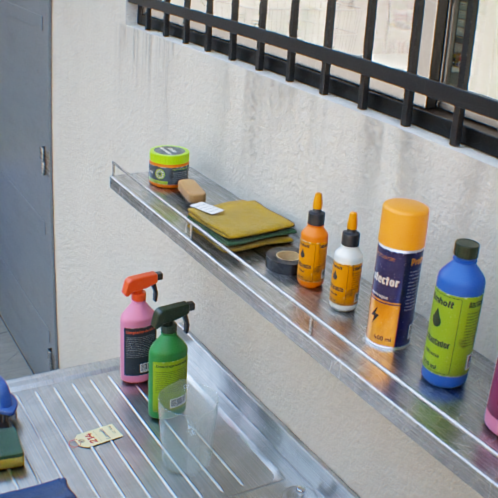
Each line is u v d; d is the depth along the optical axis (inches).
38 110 114.07
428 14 46.57
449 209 45.45
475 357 44.14
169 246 79.80
